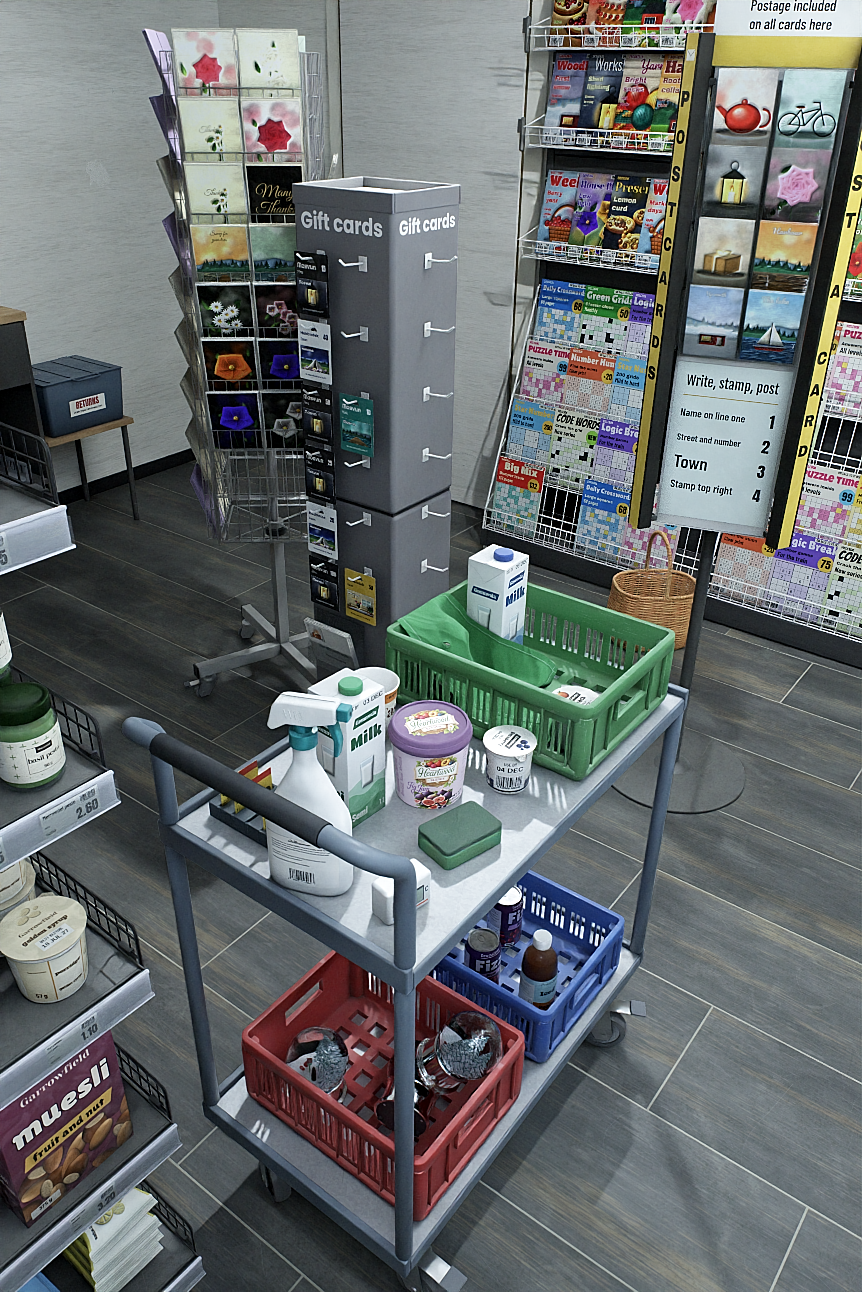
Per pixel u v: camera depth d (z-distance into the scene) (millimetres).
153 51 2212
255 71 2195
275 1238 1643
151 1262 1388
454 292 2264
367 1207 1473
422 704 1385
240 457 2986
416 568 2493
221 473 2841
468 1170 1526
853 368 3163
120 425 3989
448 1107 1605
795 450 2086
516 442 3872
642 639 1570
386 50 3778
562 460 3768
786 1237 1653
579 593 3692
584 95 3324
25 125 3715
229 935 2219
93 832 2510
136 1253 1348
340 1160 1512
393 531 2371
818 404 2054
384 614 2496
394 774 1429
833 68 1805
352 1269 1601
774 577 3353
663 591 3439
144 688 3093
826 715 3010
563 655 1680
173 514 4292
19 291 3903
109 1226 1300
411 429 2296
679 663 3264
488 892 1226
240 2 4128
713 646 3364
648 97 3205
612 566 3673
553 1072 1679
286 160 2302
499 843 1301
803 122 1836
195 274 2420
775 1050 1973
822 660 3292
